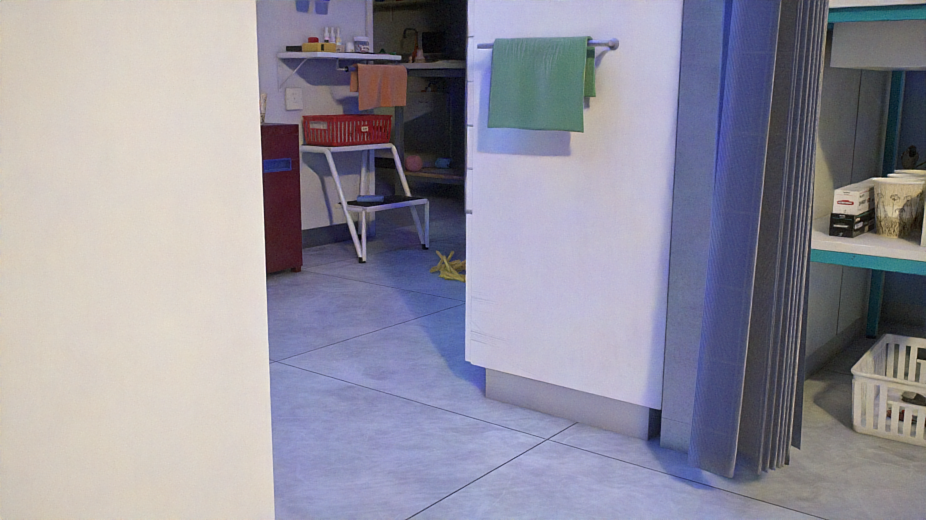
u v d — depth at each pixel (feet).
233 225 2.775
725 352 4.693
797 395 5.119
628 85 5.443
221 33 2.650
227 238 2.764
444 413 6.198
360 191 12.887
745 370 4.850
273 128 10.169
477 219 6.306
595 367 5.896
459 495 4.965
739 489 5.066
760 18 4.353
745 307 4.595
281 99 11.677
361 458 5.444
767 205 4.611
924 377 6.600
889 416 6.148
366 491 5.005
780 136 4.495
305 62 11.922
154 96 2.500
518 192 6.057
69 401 2.414
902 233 5.639
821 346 7.184
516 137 5.999
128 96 2.437
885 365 7.347
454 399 6.475
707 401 4.804
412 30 24.426
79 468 2.463
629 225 5.584
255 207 2.835
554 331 6.052
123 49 2.408
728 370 4.694
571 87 5.462
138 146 2.481
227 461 2.876
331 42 12.124
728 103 4.544
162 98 2.521
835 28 5.920
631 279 5.633
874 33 5.781
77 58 2.310
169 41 2.516
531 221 6.029
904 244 5.415
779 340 4.697
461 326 8.426
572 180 5.785
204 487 2.816
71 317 2.387
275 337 8.013
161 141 2.536
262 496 3.016
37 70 2.232
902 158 7.125
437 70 16.594
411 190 19.116
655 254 5.505
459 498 4.929
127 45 2.416
